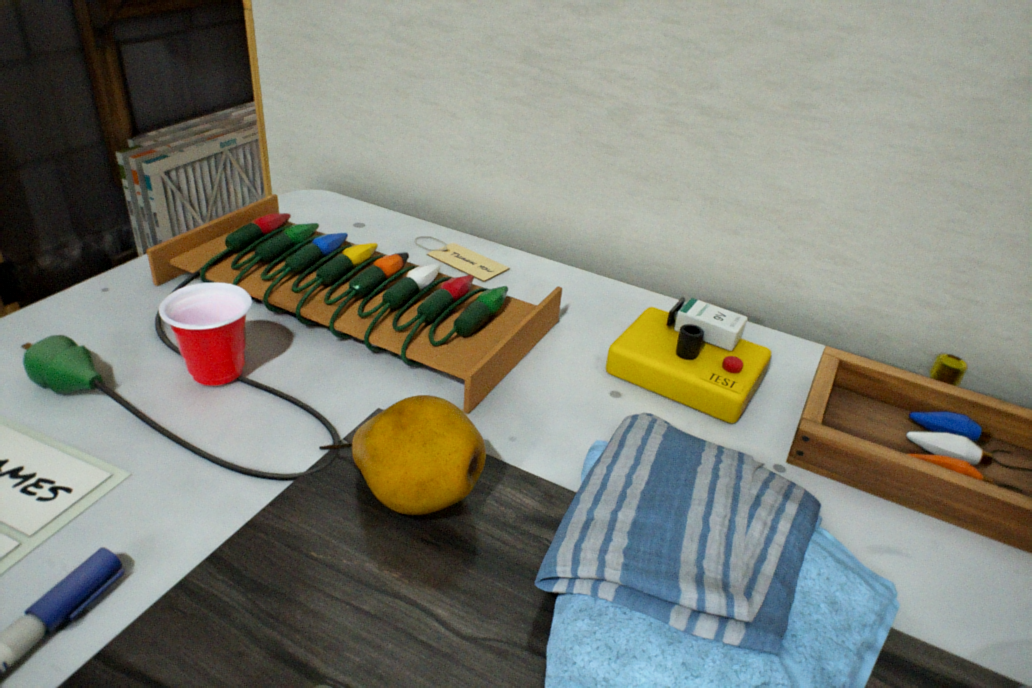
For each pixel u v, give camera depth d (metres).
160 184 1.659
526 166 0.678
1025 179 0.503
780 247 0.603
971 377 0.580
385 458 0.379
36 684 0.320
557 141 0.652
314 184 0.812
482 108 0.672
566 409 0.505
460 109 0.683
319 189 0.812
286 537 0.392
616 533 0.362
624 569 0.336
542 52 0.621
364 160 0.764
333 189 0.803
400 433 0.382
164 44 1.779
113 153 1.728
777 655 0.309
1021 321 0.545
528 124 0.658
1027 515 0.418
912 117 0.517
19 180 1.579
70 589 0.343
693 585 0.329
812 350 0.592
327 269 0.568
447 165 0.719
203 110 1.940
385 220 0.728
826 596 0.364
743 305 0.642
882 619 0.365
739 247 0.619
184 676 0.325
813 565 0.379
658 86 0.589
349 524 0.403
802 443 0.465
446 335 0.521
